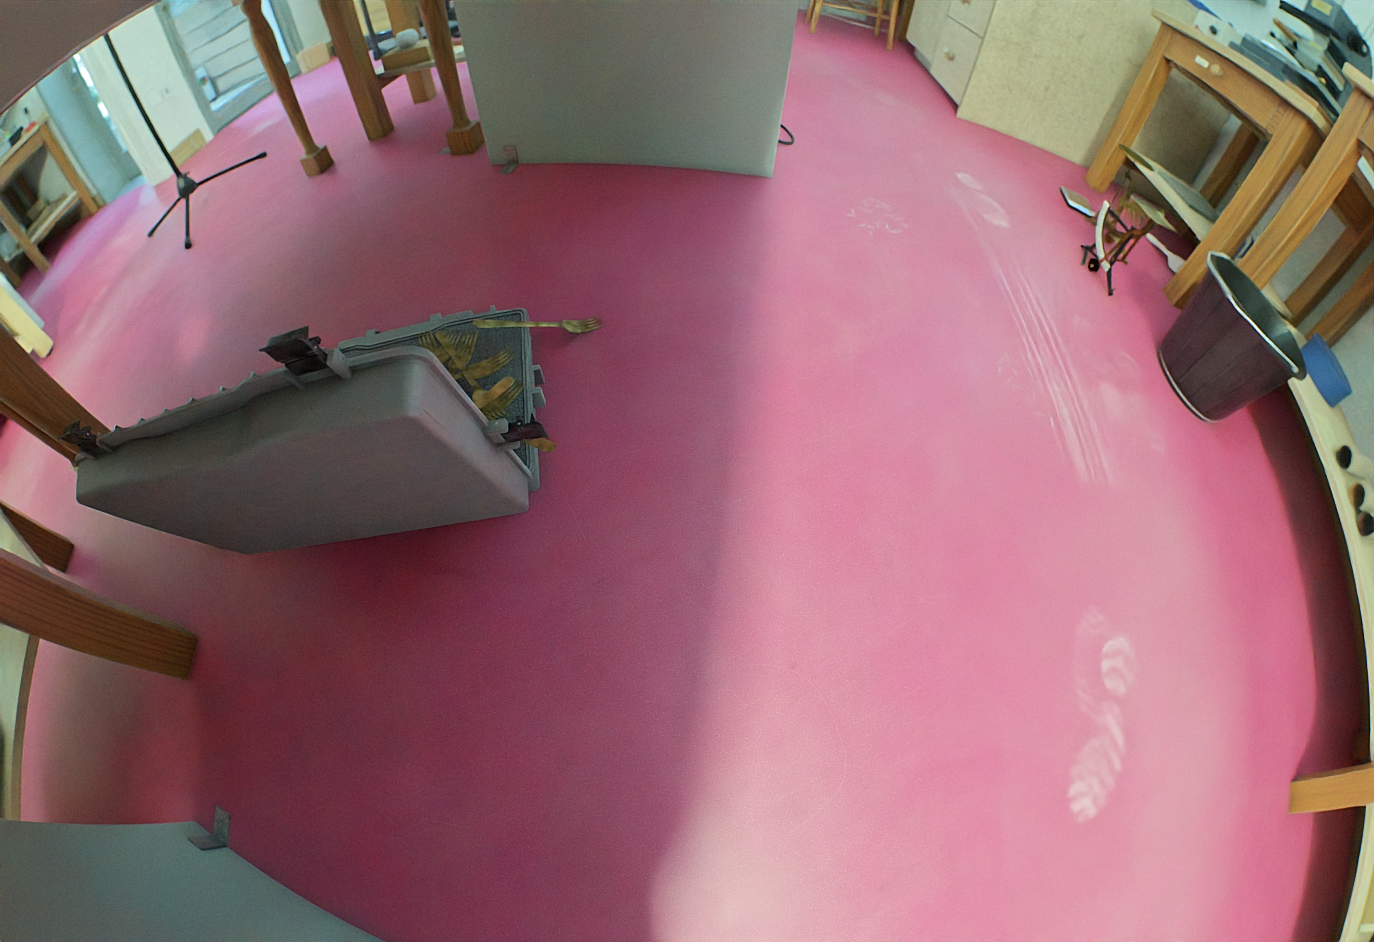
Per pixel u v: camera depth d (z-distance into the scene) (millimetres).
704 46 684
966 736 428
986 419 629
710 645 486
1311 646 389
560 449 596
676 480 577
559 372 654
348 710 433
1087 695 435
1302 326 632
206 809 338
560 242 798
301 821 360
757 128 823
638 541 541
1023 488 575
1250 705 375
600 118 845
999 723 432
